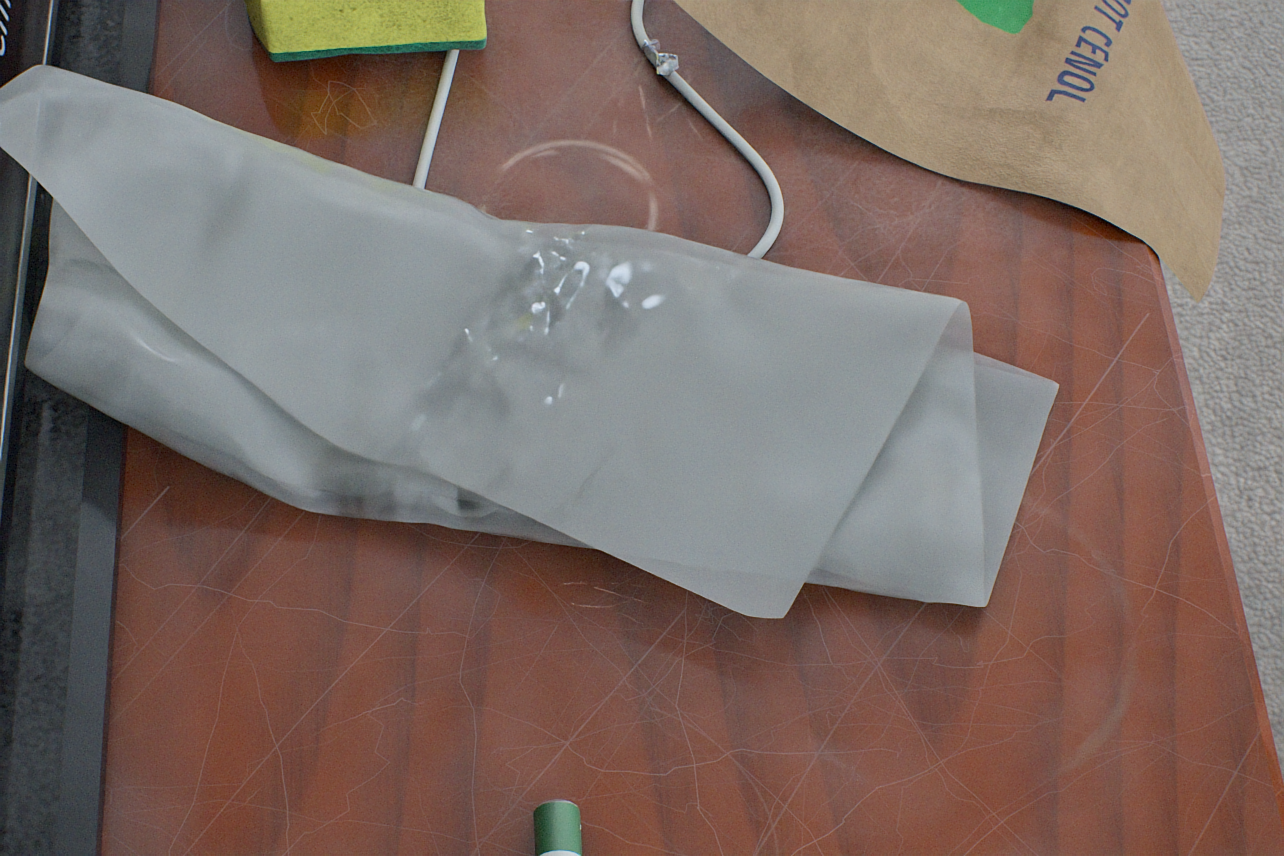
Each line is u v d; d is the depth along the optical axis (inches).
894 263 26.76
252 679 23.79
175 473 25.24
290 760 23.26
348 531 24.79
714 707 23.54
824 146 27.78
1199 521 24.72
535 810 22.56
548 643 23.99
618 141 27.86
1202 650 23.83
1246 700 23.49
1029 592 24.26
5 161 25.28
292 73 28.57
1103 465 25.14
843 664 23.80
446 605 24.26
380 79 28.49
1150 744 23.23
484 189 27.46
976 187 27.39
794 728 23.40
